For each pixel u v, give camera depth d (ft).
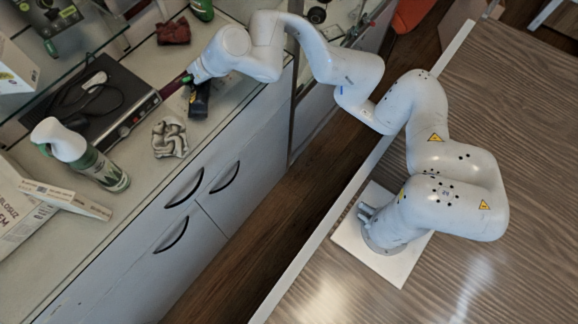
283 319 2.422
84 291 2.519
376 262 2.552
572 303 2.468
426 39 7.371
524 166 2.913
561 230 2.687
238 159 3.529
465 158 1.903
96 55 2.955
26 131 2.846
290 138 4.826
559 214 2.740
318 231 2.691
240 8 3.938
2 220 2.223
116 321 3.473
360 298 2.480
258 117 3.272
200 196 3.280
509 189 2.827
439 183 1.719
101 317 3.086
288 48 3.078
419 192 1.720
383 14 4.915
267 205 5.832
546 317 2.430
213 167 3.107
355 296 2.485
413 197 1.734
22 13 2.065
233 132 2.997
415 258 2.564
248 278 5.343
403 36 7.405
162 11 3.215
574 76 3.307
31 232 2.376
